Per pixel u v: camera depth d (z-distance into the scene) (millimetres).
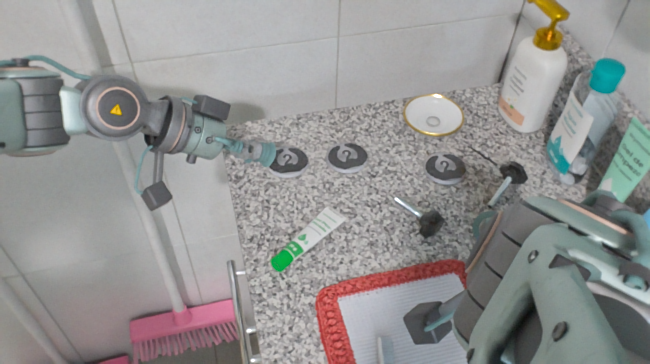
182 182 1033
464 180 766
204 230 1151
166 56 832
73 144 908
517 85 787
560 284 175
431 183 761
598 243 231
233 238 1195
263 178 758
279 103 952
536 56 743
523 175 746
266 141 802
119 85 602
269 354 600
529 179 771
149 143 673
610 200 257
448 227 714
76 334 1312
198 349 1494
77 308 1238
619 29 729
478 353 214
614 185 675
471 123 839
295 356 600
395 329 621
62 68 602
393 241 698
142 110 619
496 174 775
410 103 836
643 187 707
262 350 603
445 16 905
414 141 811
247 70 886
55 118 574
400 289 651
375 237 701
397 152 796
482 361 208
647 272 203
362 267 673
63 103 584
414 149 801
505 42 979
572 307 157
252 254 680
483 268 269
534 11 901
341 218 715
